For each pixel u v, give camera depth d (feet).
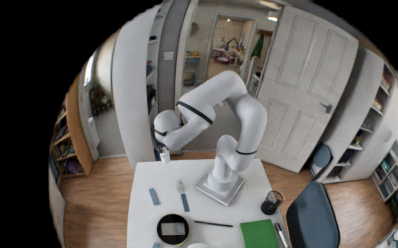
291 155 6.411
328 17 2.215
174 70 3.817
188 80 10.330
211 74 13.846
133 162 4.488
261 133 1.649
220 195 2.649
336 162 5.554
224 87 1.383
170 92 4.360
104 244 3.451
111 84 6.936
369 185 7.747
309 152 6.035
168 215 2.232
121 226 4.056
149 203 2.350
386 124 4.283
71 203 3.638
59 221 2.383
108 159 5.495
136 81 2.678
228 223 2.430
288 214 3.244
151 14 1.254
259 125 1.538
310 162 7.110
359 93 3.823
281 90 4.655
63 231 2.593
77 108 2.926
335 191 6.760
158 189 2.546
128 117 3.316
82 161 4.107
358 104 4.026
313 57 3.482
